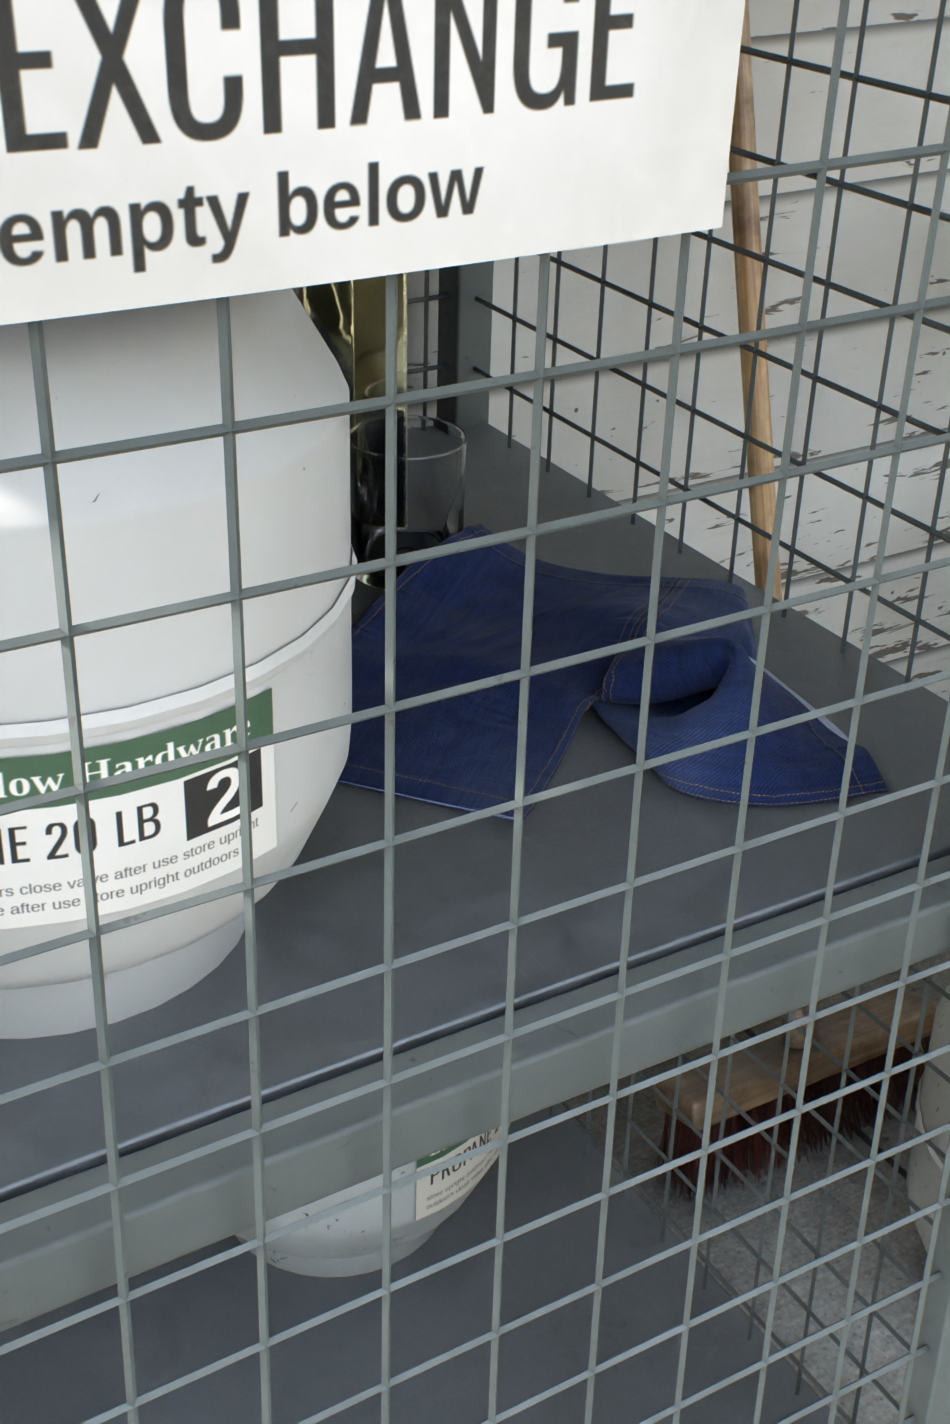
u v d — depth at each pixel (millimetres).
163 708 710
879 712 1115
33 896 727
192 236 540
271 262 556
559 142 592
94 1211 733
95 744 705
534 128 585
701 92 612
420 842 974
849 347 1839
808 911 928
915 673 2123
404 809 1003
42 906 731
